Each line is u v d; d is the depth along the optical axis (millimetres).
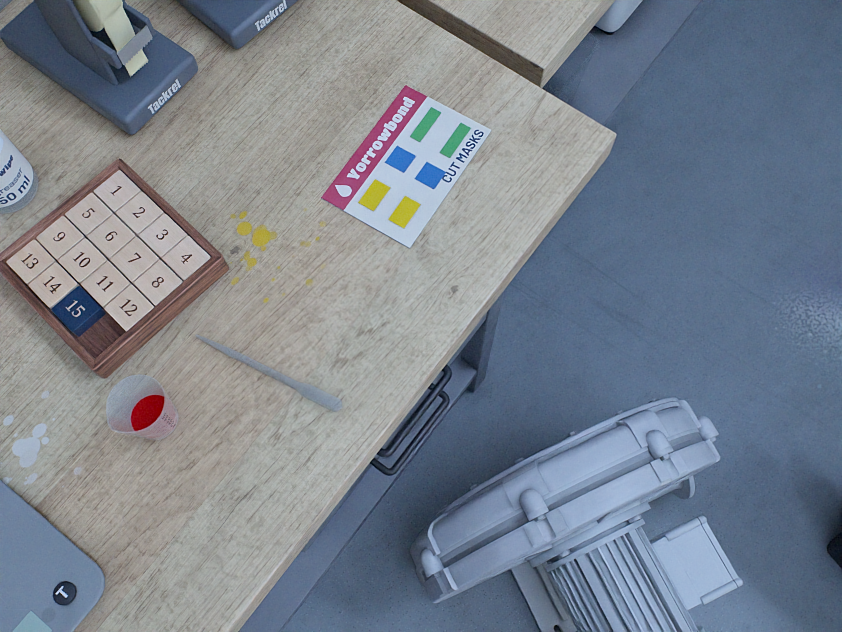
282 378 731
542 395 1649
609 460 1064
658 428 1103
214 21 833
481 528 1085
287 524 687
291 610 1354
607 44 1736
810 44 1935
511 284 1733
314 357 738
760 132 1854
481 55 848
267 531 685
